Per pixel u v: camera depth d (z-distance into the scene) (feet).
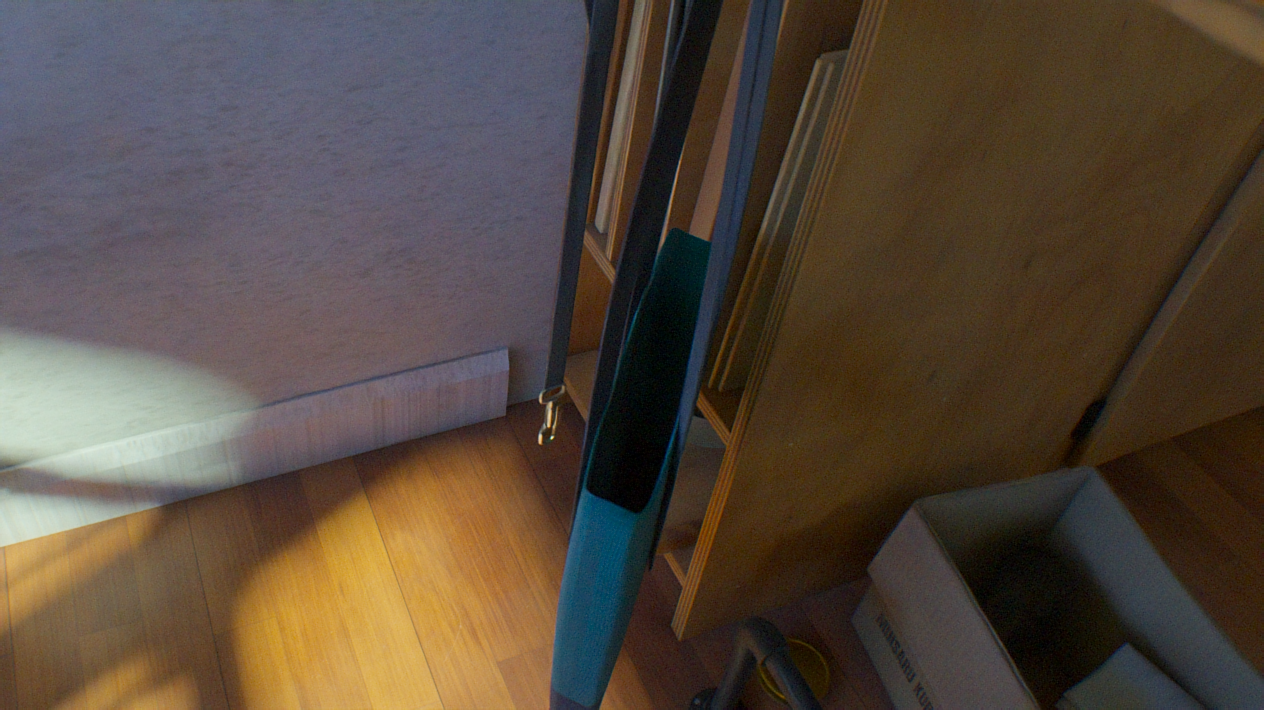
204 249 3.232
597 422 2.131
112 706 3.311
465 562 3.730
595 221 3.508
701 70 1.980
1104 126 2.432
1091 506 3.250
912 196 2.350
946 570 2.977
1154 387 3.393
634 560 2.043
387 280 3.581
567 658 2.309
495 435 4.157
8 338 3.201
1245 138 2.690
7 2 2.537
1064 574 3.407
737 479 2.926
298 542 3.775
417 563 3.722
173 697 3.340
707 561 3.198
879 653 3.419
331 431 3.931
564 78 3.271
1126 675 2.948
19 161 2.828
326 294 3.527
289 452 3.928
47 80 2.705
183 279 3.281
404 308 3.698
